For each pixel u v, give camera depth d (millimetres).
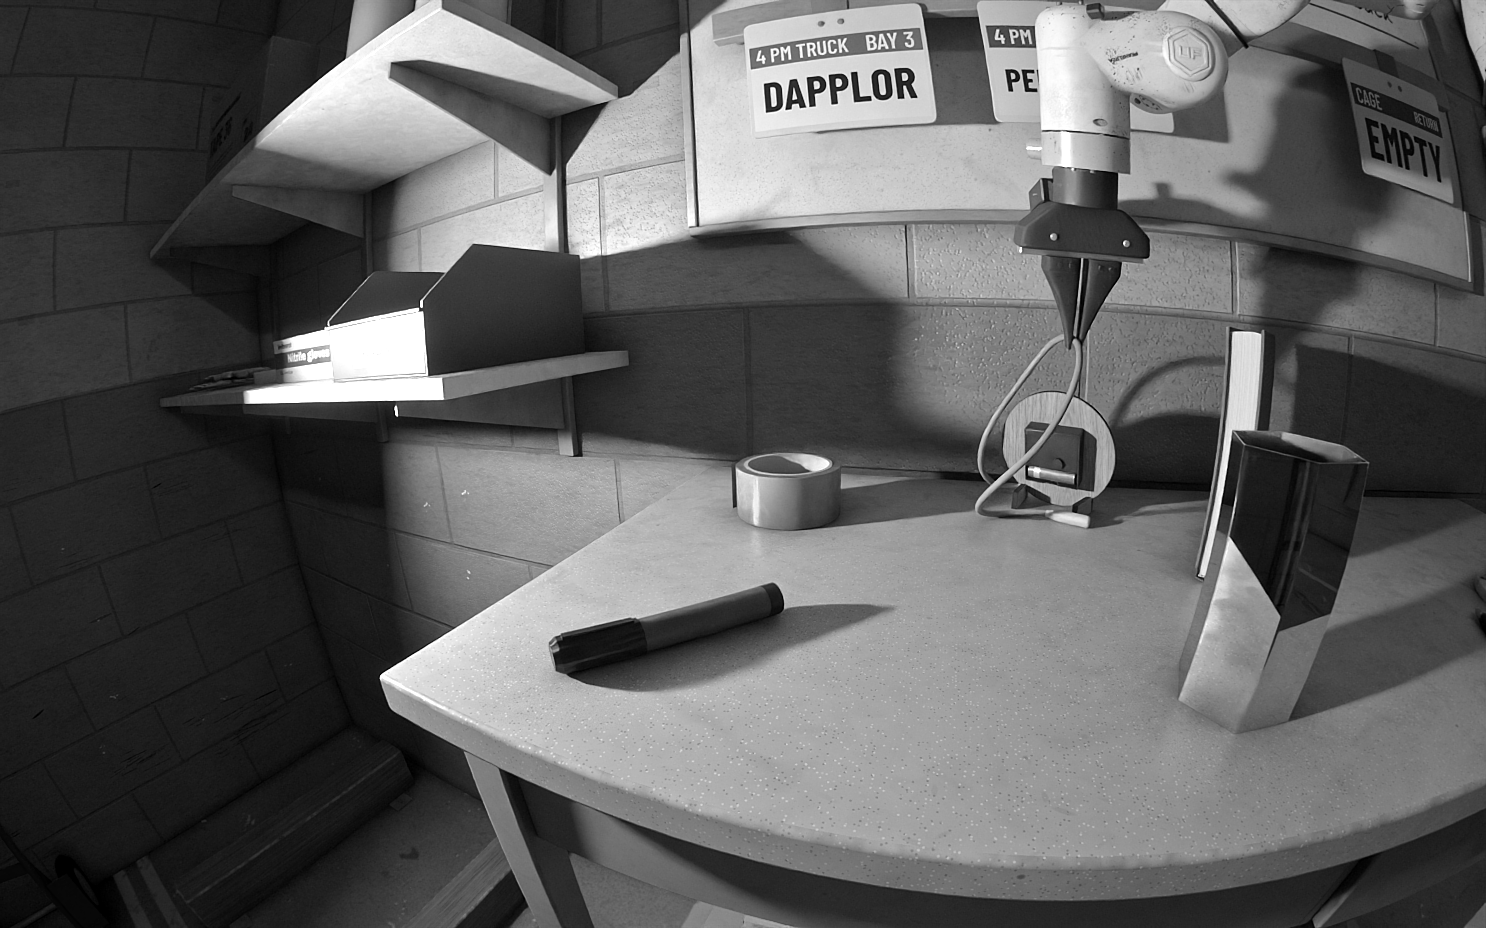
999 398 565
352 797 1045
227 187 634
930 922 202
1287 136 323
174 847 751
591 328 754
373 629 1211
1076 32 264
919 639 291
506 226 778
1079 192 330
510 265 565
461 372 490
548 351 638
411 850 1011
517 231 772
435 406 568
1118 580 320
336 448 1101
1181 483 488
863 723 228
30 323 573
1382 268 297
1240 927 125
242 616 1147
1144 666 224
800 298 633
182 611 975
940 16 442
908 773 192
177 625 955
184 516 1003
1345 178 293
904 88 468
